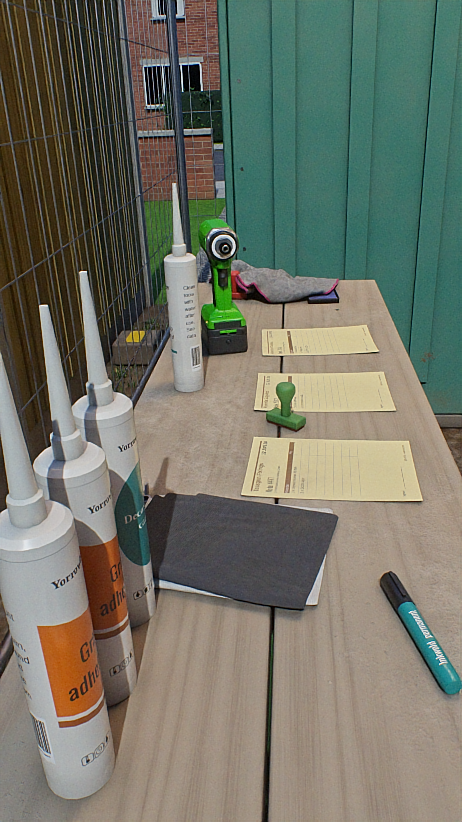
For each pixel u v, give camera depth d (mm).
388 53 1984
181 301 1000
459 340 2351
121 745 487
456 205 2155
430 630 563
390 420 946
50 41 2476
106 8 3242
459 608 601
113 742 490
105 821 437
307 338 1272
